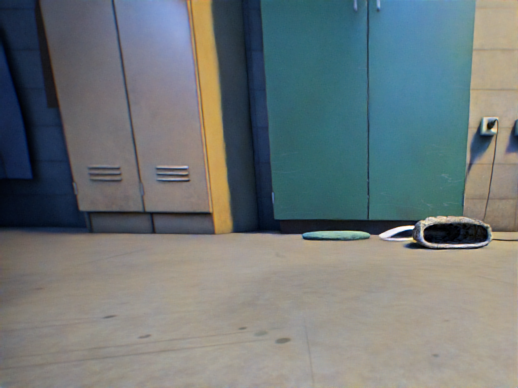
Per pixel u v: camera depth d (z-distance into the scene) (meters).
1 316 0.245
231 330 0.221
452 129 1.214
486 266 0.513
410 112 1.206
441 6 1.131
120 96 1.146
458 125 1.211
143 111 1.155
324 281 0.387
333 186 1.270
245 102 1.519
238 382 0.152
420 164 1.244
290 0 1.139
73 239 0.962
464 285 0.370
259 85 1.566
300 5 1.142
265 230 1.646
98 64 1.126
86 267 0.471
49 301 0.288
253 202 1.620
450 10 1.133
